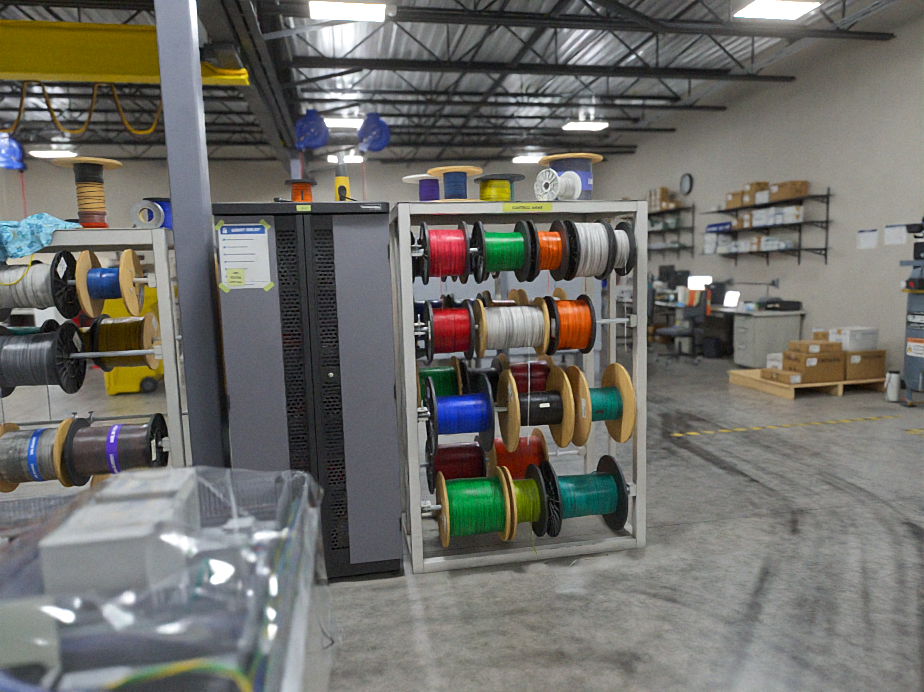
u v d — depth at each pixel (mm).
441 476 2874
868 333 6527
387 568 2889
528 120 12163
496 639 2384
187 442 5376
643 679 2130
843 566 2872
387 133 8458
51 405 7165
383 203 2664
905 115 6505
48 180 12742
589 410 2807
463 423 2815
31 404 7258
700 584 2748
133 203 13079
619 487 2963
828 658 2213
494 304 3471
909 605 2534
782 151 8330
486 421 2830
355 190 13875
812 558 2957
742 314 8103
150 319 3371
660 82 9886
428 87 9876
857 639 2318
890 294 6794
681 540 3191
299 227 2614
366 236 2684
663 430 5313
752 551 3047
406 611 2599
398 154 13960
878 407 5906
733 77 7739
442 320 2743
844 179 7332
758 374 7029
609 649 2302
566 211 2856
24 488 4298
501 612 2571
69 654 1115
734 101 9276
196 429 2806
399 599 2696
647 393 6859
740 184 9237
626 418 2926
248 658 1062
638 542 3109
